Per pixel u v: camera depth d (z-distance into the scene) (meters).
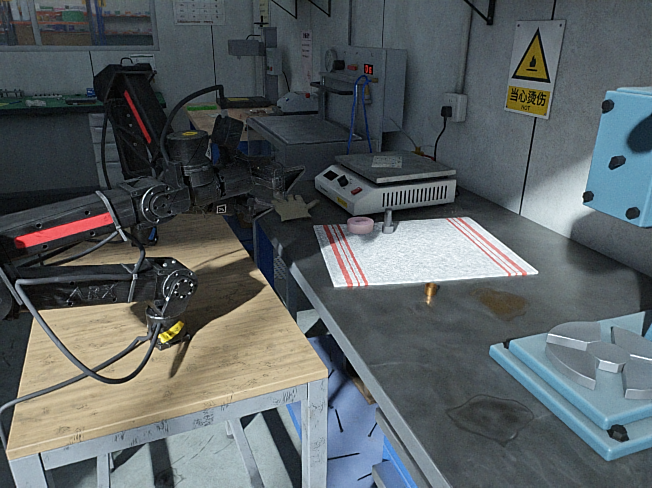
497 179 1.553
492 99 1.529
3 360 2.160
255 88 4.567
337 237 1.287
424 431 0.671
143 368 0.775
